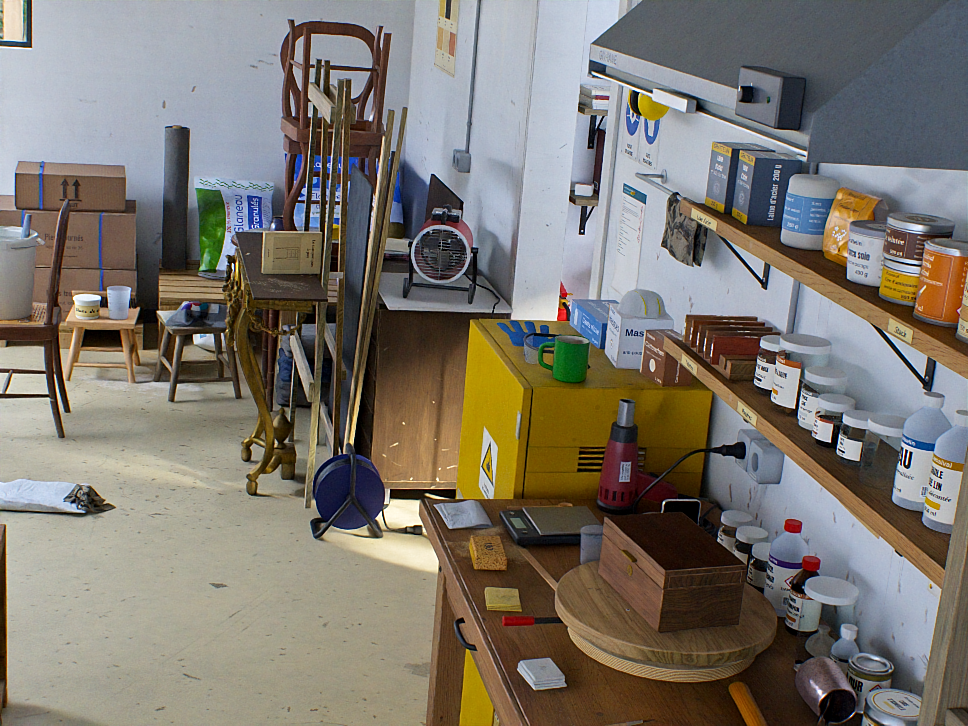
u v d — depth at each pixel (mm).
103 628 4430
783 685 2581
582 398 3368
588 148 5639
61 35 7229
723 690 2546
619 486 3273
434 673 3326
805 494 2992
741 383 2957
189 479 5646
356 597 4776
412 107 7549
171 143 7184
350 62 7548
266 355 6759
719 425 3446
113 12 7248
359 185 5633
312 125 5795
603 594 2713
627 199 4137
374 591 4830
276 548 5095
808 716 2482
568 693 2491
